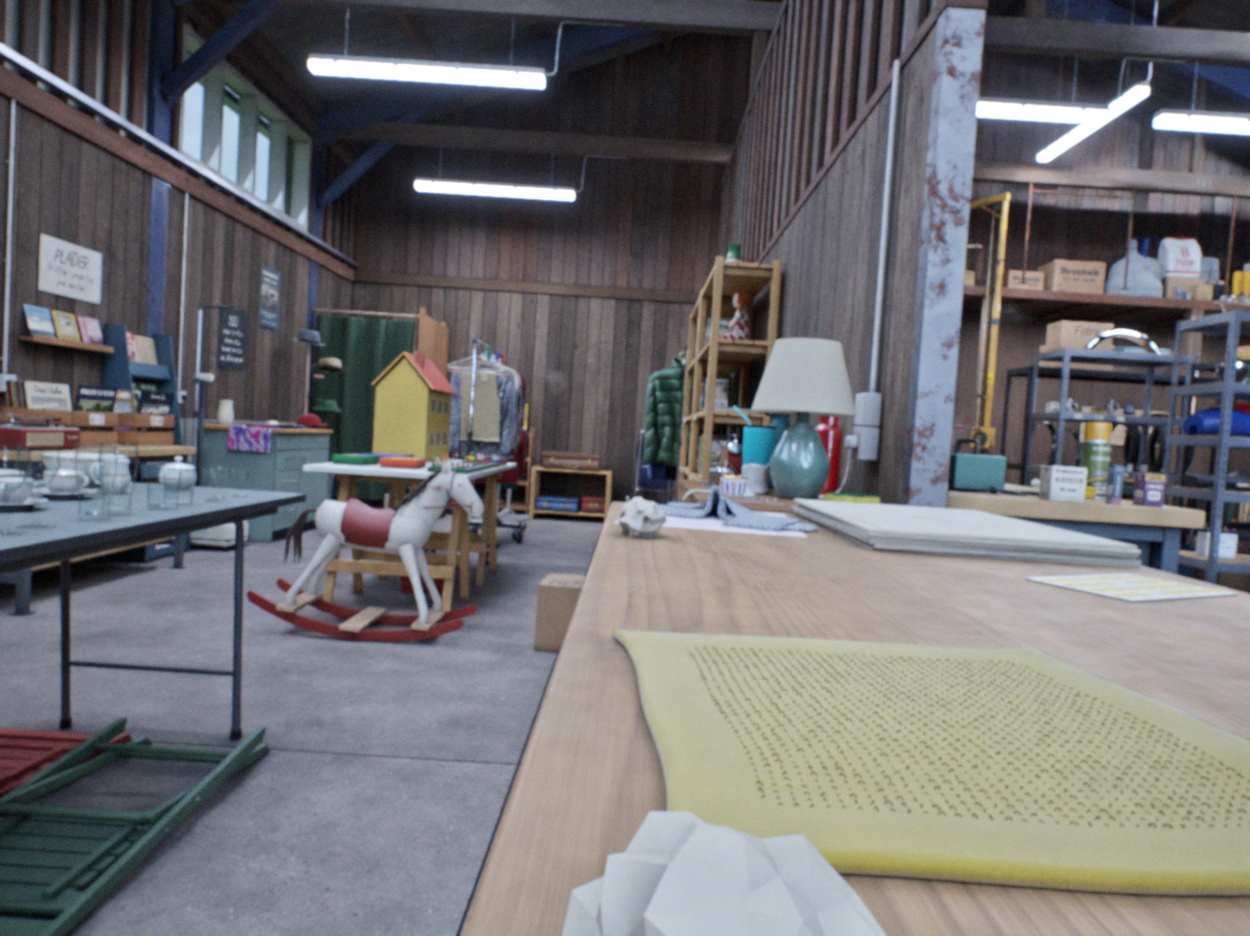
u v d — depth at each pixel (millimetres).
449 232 9108
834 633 494
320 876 1749
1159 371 9166
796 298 3302
